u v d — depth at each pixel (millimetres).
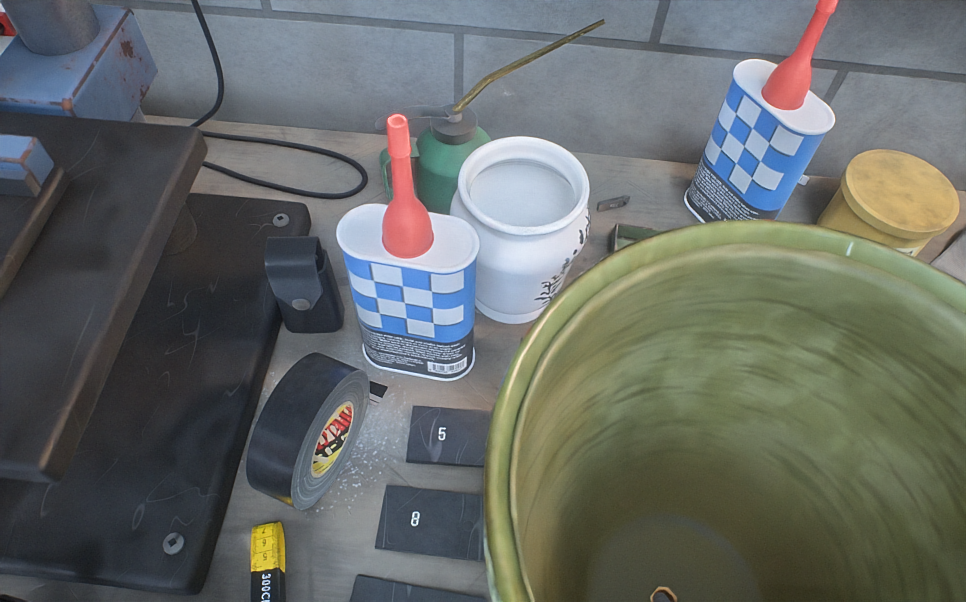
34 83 436
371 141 778
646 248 357
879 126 754
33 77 439
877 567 438
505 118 795
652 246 358
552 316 331
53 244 376
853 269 368
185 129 429
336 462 546
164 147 419
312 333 630
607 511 520
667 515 540
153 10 713
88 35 457
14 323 347
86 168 408
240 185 734
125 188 400
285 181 740
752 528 516
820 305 399
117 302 358
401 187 440
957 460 389
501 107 782
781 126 583
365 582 513
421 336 558
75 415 329
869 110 738
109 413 548
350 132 785
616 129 794
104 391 558
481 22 693
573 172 563
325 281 570
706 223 365
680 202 745
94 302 356
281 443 467
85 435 537
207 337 590
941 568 398
